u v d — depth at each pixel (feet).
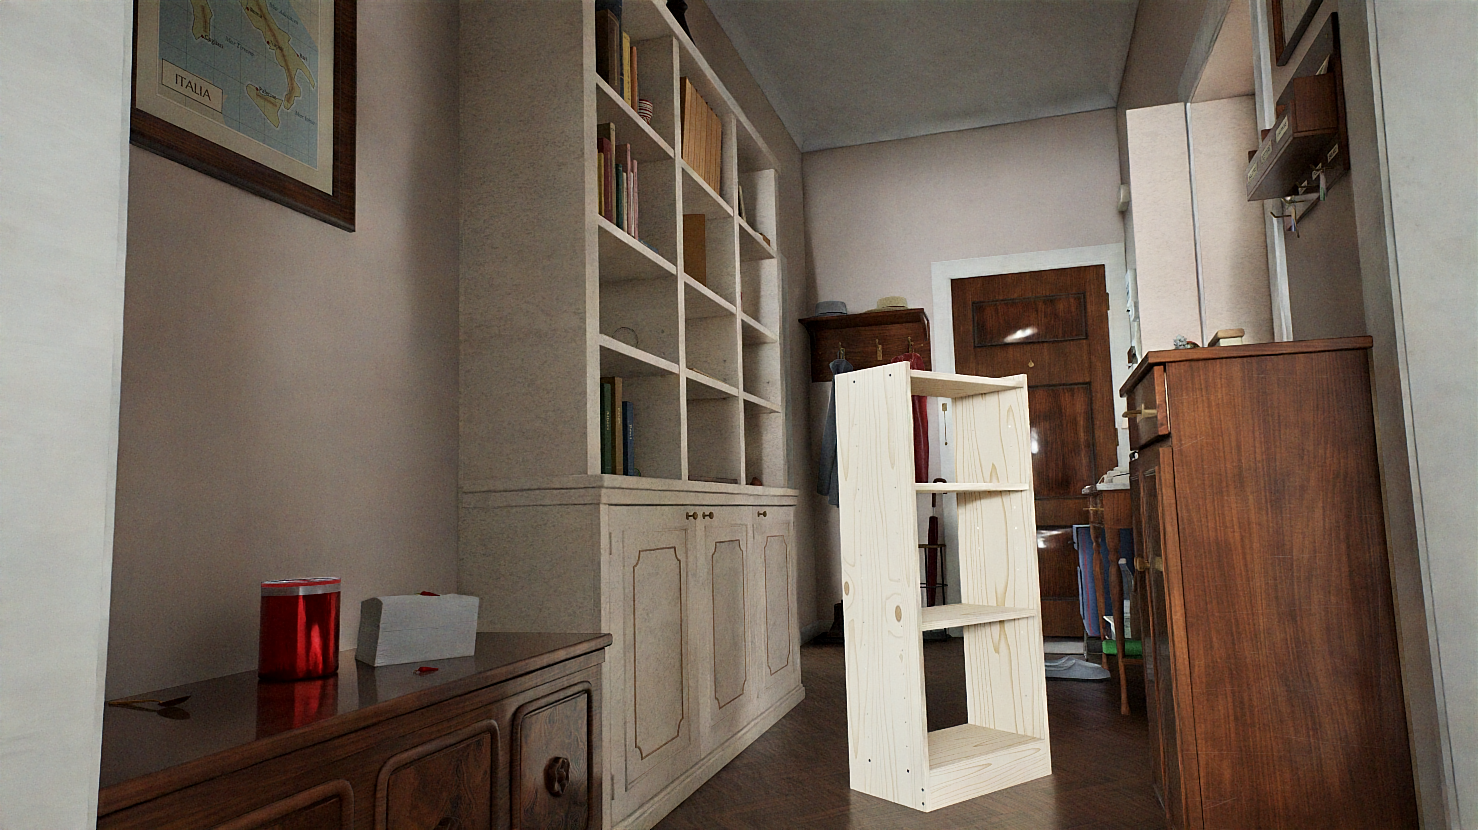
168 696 4.298
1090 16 15.107
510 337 7.078
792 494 12.013
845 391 8.356
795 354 17.897
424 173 6.921
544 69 7.209
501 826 4.870
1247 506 5.408
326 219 5.853
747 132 11.406
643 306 8.891
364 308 6.204
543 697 5.308
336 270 5.974
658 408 8.749
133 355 4.604
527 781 5.114
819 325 18.367
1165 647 5.825
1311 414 5.361
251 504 5.229
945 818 7.267
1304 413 5.371
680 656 8.073
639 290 8.919
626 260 8.258
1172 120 10.522
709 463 10.524
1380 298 5.203
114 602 4.445
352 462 6.012
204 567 4.919
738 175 12.762
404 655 5.055
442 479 6.912
